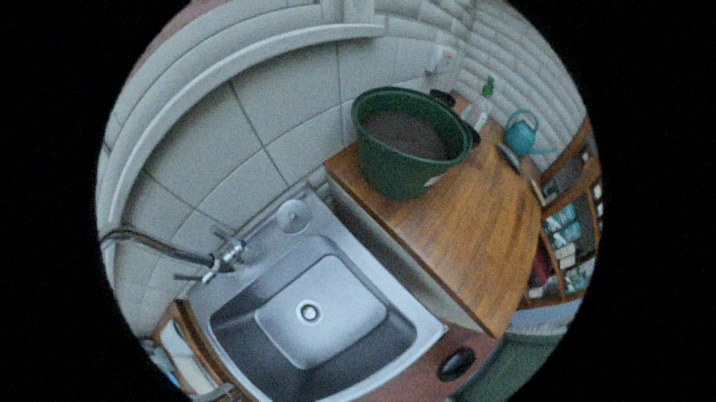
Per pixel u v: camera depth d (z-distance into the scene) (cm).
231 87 10.9
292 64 13.8
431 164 16.5
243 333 28.3
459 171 32.6
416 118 28.2
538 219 25.2
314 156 30.2
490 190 30.2
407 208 28.8
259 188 25.2
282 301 42.4
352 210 40.0
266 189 26.7
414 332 21.8
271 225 31.1
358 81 22.7
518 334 40.7
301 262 38.7
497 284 20.3
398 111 28.5
